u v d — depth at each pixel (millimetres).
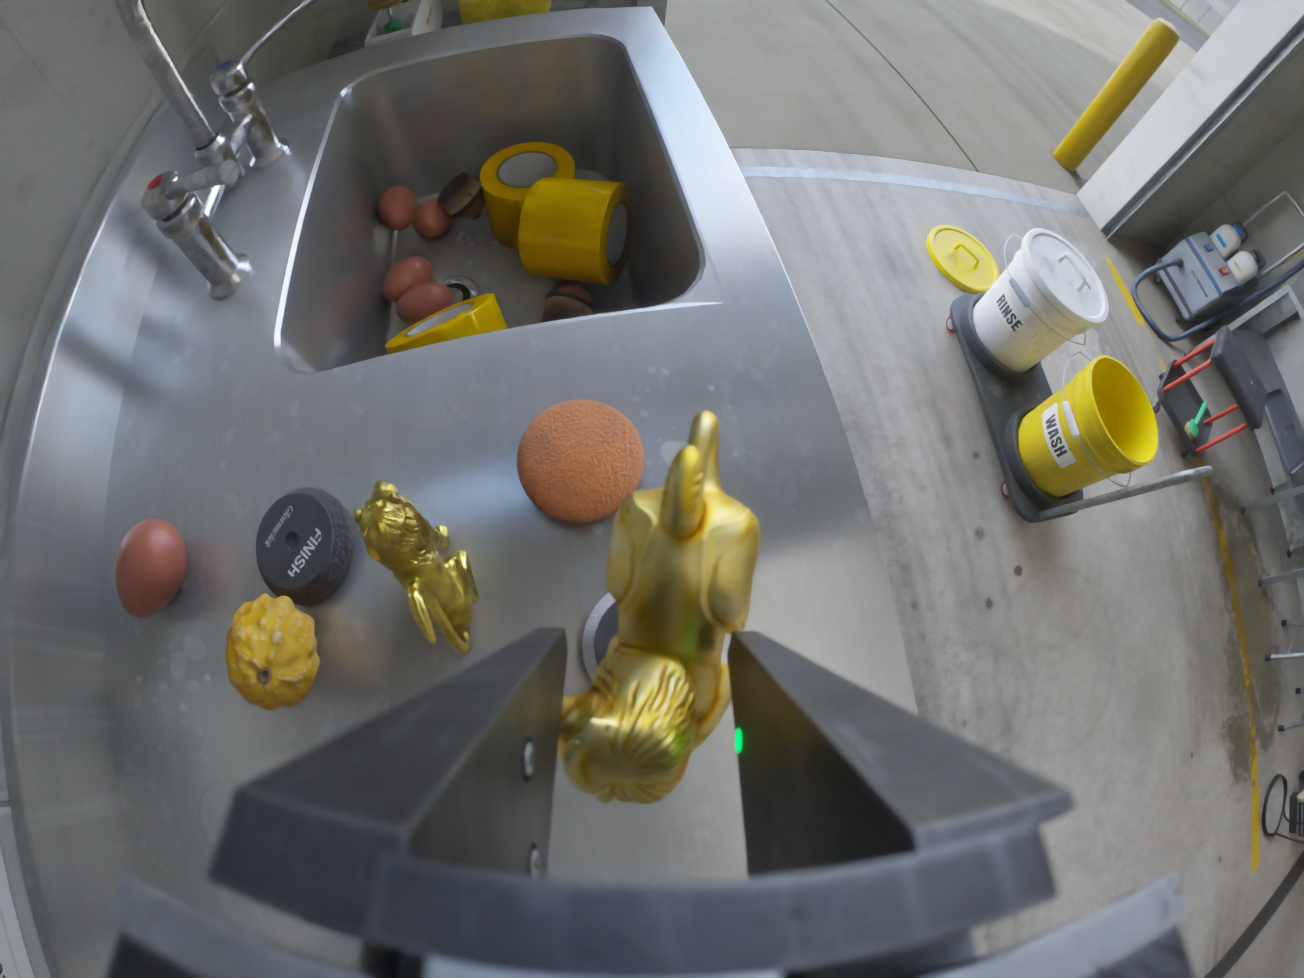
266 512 299
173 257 382
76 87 206
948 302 1575
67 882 155
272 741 279
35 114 171
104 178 280
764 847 82
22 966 94
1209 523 1477
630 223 631
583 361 375
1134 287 1764
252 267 382
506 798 66
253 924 233
